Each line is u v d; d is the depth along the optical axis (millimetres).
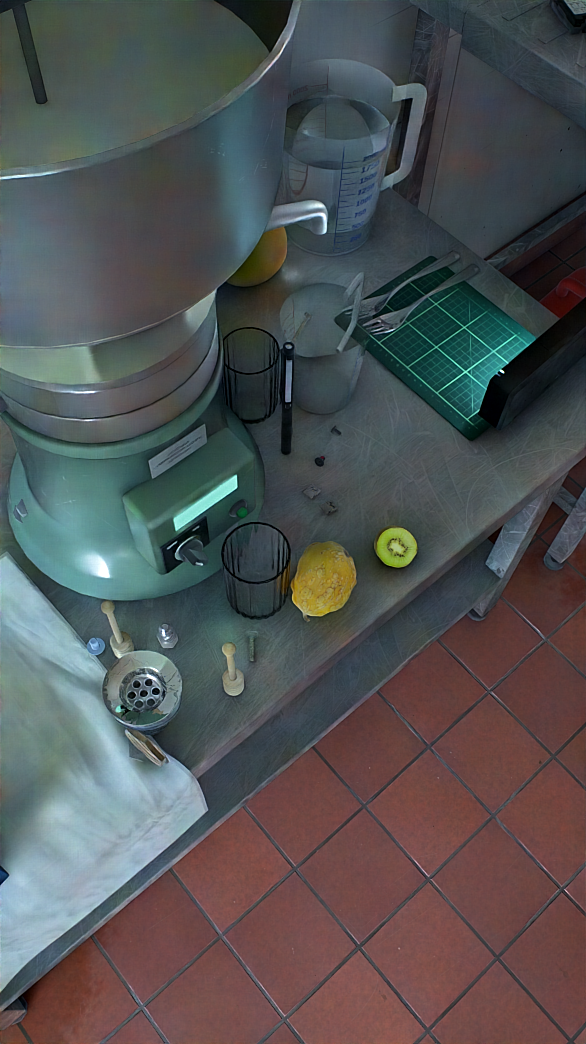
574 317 1014
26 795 808
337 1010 1344
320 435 1013
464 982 1367
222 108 437
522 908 1422
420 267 1141
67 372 637
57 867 777
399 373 1056
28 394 664
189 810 914
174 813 871
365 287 1126
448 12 1105
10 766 821
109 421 686
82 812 802
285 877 1436
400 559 915
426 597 1466
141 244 478
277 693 863
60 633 886
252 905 1414
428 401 1037
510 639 1649
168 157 438
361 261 1148
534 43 1058
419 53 1213
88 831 792
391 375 1058
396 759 1534
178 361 672
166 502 762
